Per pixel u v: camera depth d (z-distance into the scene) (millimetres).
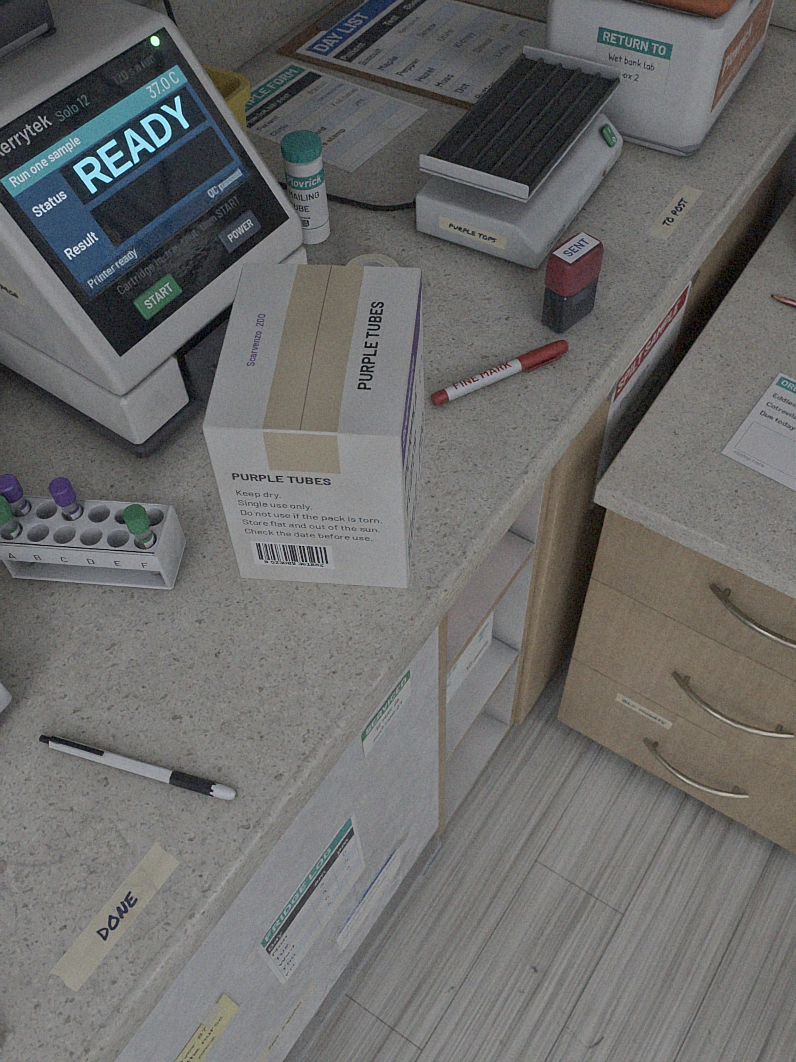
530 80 982
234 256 779
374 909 1214
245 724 670
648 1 937
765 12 1073
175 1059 792
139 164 727
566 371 856
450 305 912
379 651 699
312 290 669
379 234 979
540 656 1409
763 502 978
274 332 647
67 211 693
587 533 1290
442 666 997
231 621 719
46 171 683
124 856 618
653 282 921
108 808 638
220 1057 910
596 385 846
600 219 980
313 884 908
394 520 658
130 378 735
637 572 1157
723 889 1462
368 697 682
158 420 788
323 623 715
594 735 1535
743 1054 1327
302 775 646
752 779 1345
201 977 753
